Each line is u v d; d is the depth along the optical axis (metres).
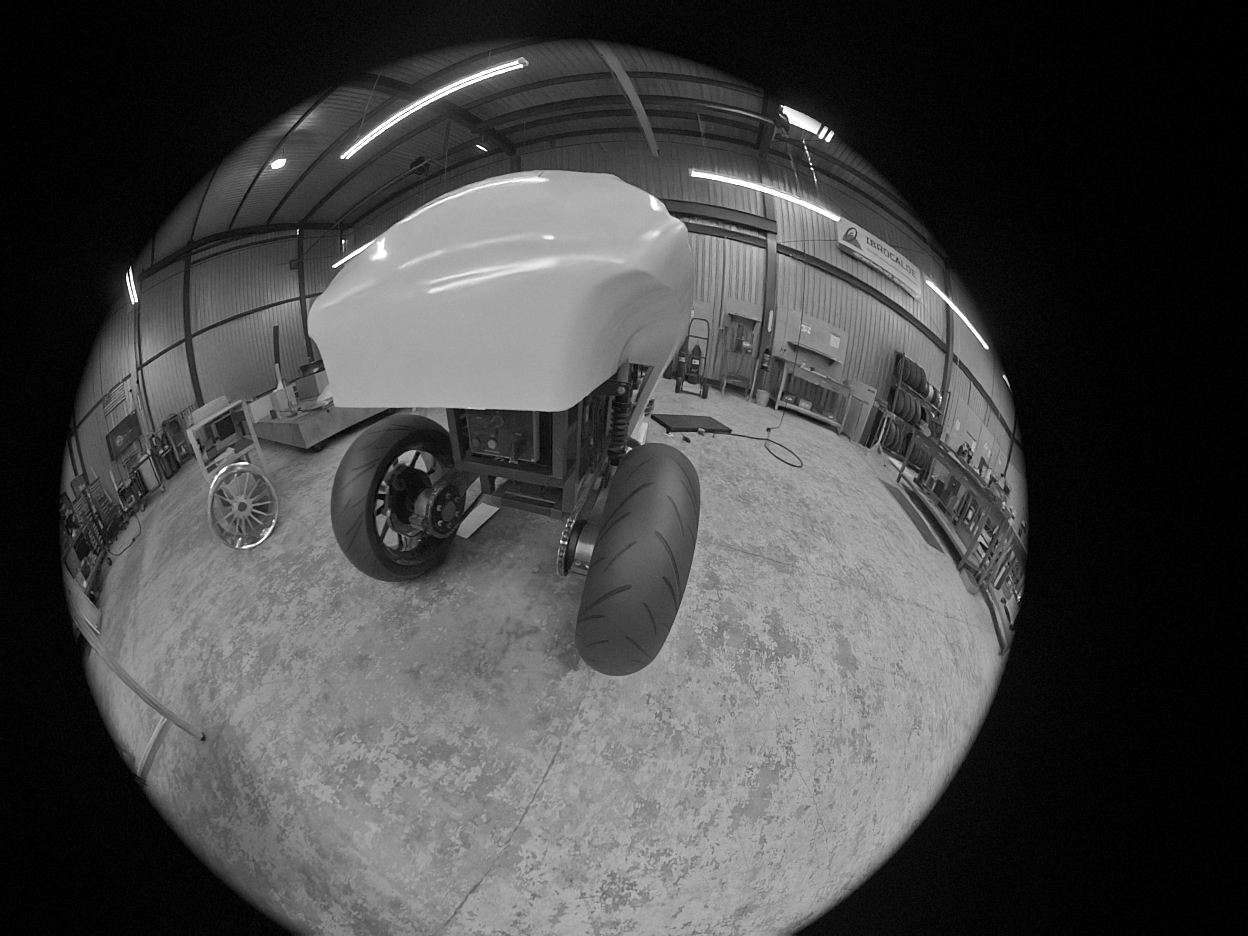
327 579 1.117
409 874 0.296
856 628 0.775
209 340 2.995
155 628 0.575
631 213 0.214
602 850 0.398
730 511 1.504
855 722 0.464
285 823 0.281
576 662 0.868
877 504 1.602
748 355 3.687
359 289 0.346
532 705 0.755
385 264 0.319
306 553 1.247
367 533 0.786
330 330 0.407
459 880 0.311
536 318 0.300
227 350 3.683
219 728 0.425
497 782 0.565
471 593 1.096
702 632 0.921
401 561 0.968
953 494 1.684
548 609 1.039
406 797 0.495
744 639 0.871
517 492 1.094
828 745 0.453
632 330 0.543
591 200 0.231
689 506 0.513
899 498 1.708
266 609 0.934
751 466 1.995
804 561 1.150
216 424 3.937
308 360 6.298
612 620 0.507
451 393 0.388
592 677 0.824
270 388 5.483
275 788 0.368
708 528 1.386
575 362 0.343
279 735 0.528
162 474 2.739
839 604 0.901
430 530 0.921
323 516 1.511
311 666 0.773
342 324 0.387
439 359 0.362
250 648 0.758
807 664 0.727
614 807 0.498
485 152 2.861
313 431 2.173
